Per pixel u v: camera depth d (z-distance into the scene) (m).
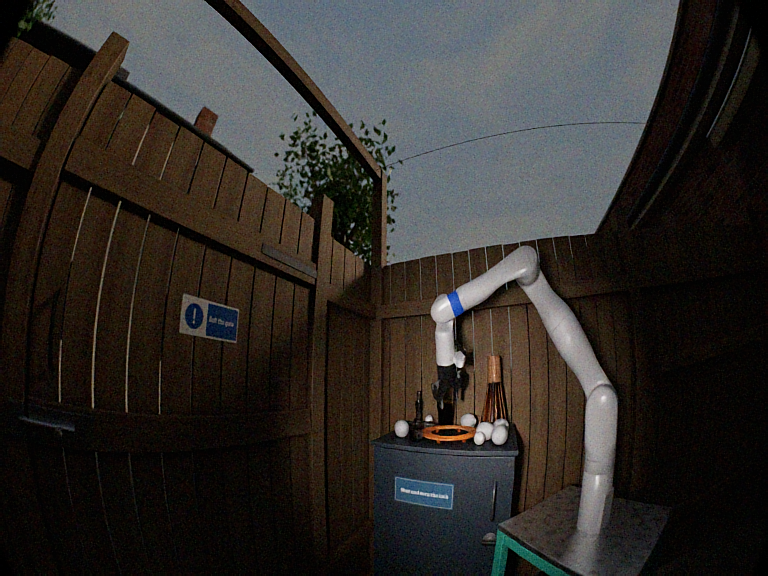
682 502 0.472
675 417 0.652
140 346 0.425
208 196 0.626
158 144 0.453
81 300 0.278
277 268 0.860
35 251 0.143
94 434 0.260
